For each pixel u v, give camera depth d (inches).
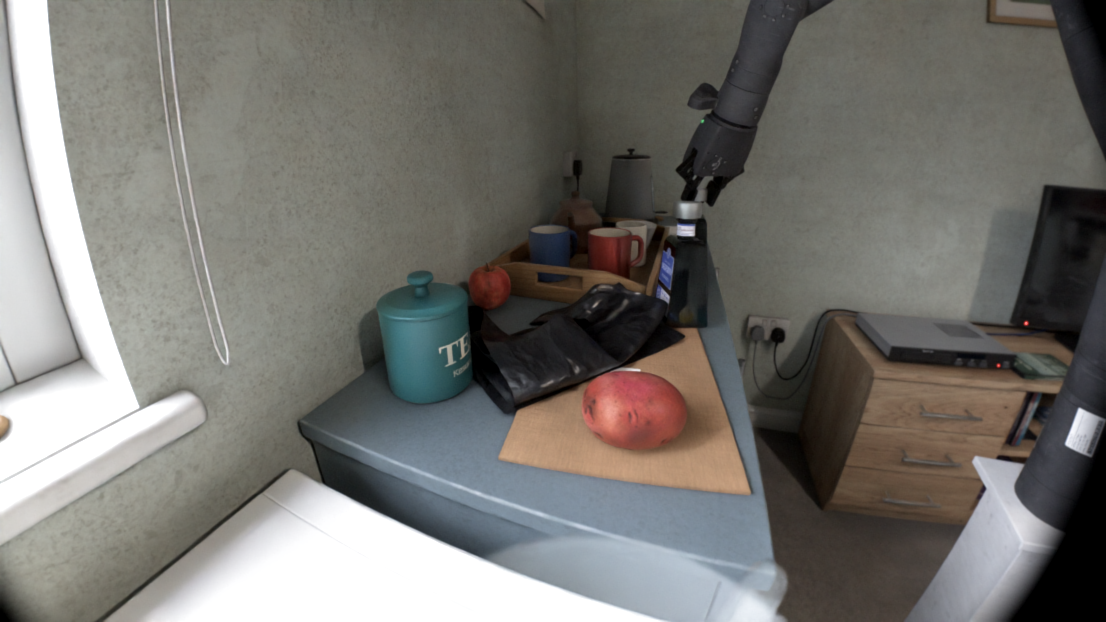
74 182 8.36
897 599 28.41
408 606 8.75
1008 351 30.02
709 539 9.43
